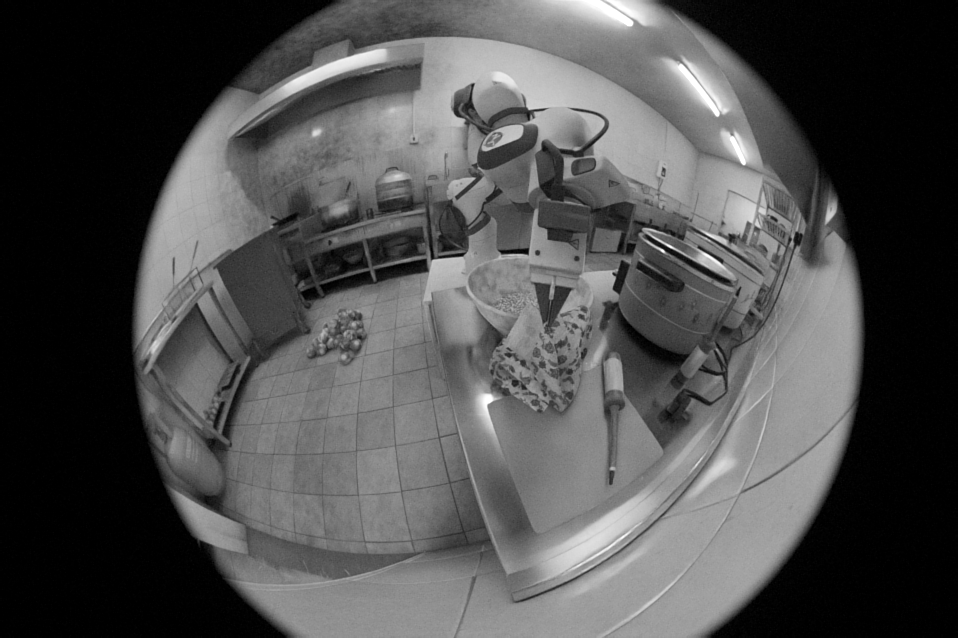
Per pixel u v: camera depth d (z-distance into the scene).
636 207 2.200
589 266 2.186
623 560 0.078
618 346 0.364
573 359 0.257
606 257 2.504
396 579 0.146
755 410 0.110
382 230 1.492
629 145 2.015
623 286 0.420
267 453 0.521
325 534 0.371
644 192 2.668
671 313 0.292
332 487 0.538
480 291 0.390
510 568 0.122
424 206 1.662
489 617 0.054
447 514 0.557
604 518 0.155
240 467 0.367
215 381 0.532
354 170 1.437
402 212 1.478
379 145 1.381
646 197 2.721
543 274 0.229
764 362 0.180
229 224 0.605
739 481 0.053
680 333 0.296
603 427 0.244
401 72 0.824
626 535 0.102
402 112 1.210
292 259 1.652
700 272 0.222
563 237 0.200
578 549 0.123
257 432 0.576
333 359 1.067
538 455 0.221
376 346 1.171
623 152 2.098
